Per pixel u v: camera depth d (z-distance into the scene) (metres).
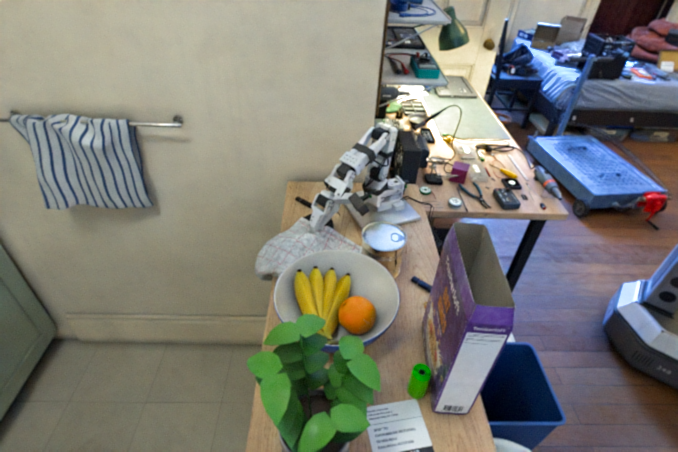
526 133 3.681
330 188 0.956
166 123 1.123
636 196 2.658
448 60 2.495
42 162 1.145
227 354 1.802
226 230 1.430
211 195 1.332
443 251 0.704
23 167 1.255
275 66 1.067
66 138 1.112
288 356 0.540
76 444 1.488
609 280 2.258
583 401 1.696
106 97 1.115
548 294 2.158
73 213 1.373
